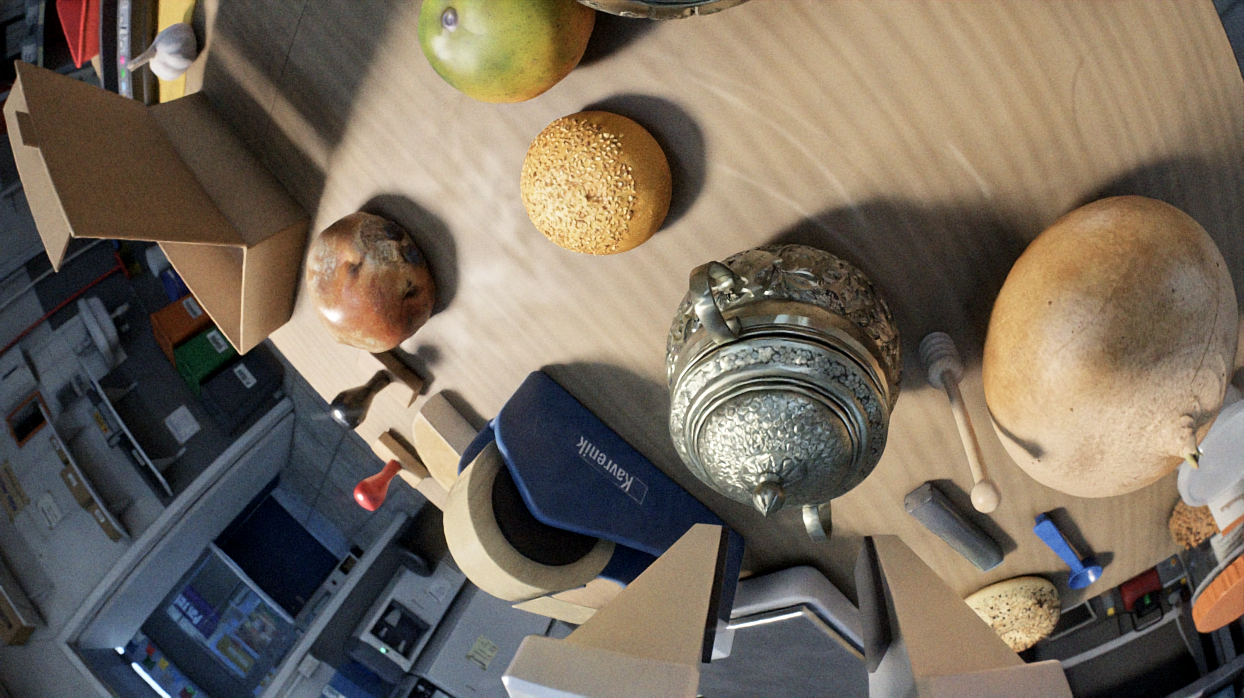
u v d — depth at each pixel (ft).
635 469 1.037
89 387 5.045
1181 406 0.270
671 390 0.630
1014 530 0.837
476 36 0.484
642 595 0.280
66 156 0.390
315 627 6.421
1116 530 0.717
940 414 0.767
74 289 5.242
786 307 0.528
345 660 6.473
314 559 11.900
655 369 0.935
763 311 0.533
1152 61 0.300
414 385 1.173
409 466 1.412
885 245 0.654
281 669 5.579
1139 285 0.297
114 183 0.505
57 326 4.756
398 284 0.891
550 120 0.725
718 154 0.673
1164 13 0.242
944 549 0.939
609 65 0.645
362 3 0.679
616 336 0.923
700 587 0.285
